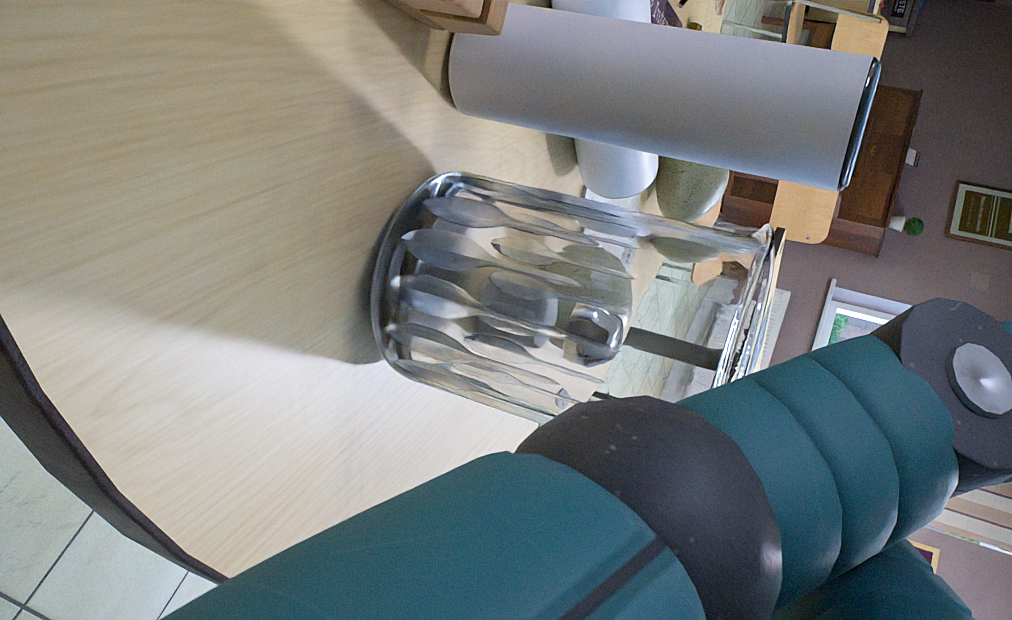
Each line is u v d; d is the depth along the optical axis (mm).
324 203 289
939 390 62
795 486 53
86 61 190
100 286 210
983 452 60
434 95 339
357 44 282
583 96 319
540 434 54
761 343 2629
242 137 243
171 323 236
